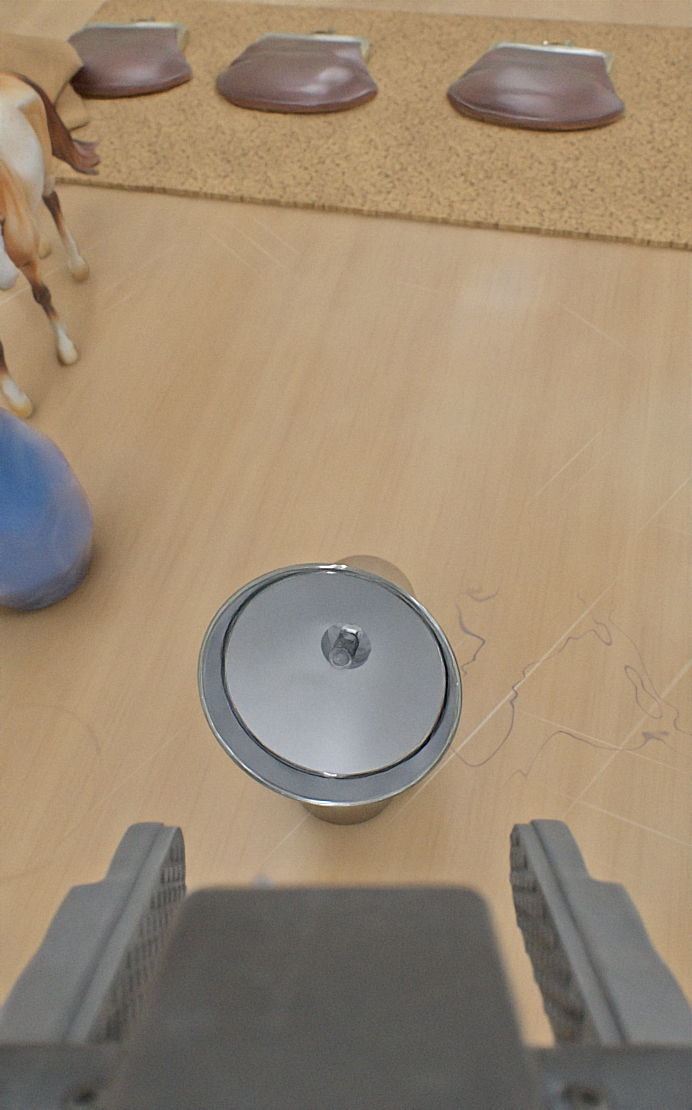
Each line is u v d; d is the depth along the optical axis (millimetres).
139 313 544
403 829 354
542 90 608
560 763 364
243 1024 71
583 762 363
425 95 651
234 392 500
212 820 362
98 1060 98
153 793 370
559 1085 93
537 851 167
